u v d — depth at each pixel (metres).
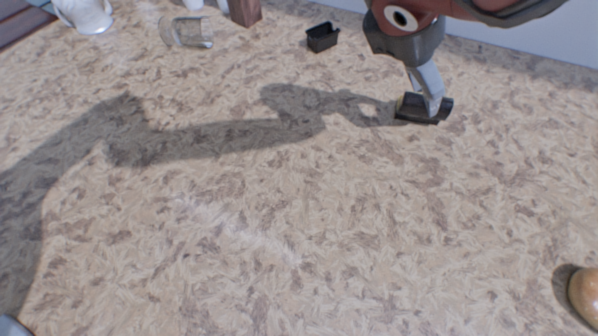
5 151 0.571
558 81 0.631
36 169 0.544
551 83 0.628
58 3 0.709
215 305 0.403
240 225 0.468
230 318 0.394
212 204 0.491
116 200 0.501
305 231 0.459
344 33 0.757
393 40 0.329
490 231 0.449
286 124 0.587
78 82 0.681
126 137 0.581
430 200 0.482
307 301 0.402
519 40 0.675
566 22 0.605
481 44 0.713
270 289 0.413
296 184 0.507
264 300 0.405
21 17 1.023
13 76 0.701
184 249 0.449
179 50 0.739
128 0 0.891
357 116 0.593
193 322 0.392
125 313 0.401
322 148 0.550
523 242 0.438
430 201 0.481
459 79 0.645
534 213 0.464
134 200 0.500
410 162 0.526
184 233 0.464
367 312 0.392
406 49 0.336
